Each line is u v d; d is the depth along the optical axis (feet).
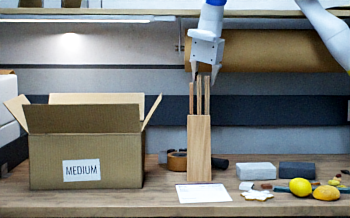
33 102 7.345
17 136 6.796
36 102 7.346
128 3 7.340
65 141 5.706
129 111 5.541
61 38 7.368
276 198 5.503
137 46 7.409
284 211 5.277
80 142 5.720
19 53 7.375
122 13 6.275
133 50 7.414
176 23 7.388
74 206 5.218
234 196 5.565
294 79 7.521
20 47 7.366
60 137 5.698
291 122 7.477
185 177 6.304
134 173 5.803
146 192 5.692
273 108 7.447
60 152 5.716
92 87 7.455
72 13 6.259
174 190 5.771
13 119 6.655
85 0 7.319
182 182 6.088
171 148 7.583
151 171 6.576
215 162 6.644
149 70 7.450
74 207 5.214
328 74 7.527
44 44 7.371
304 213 5.285
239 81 7.503
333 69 6.784
